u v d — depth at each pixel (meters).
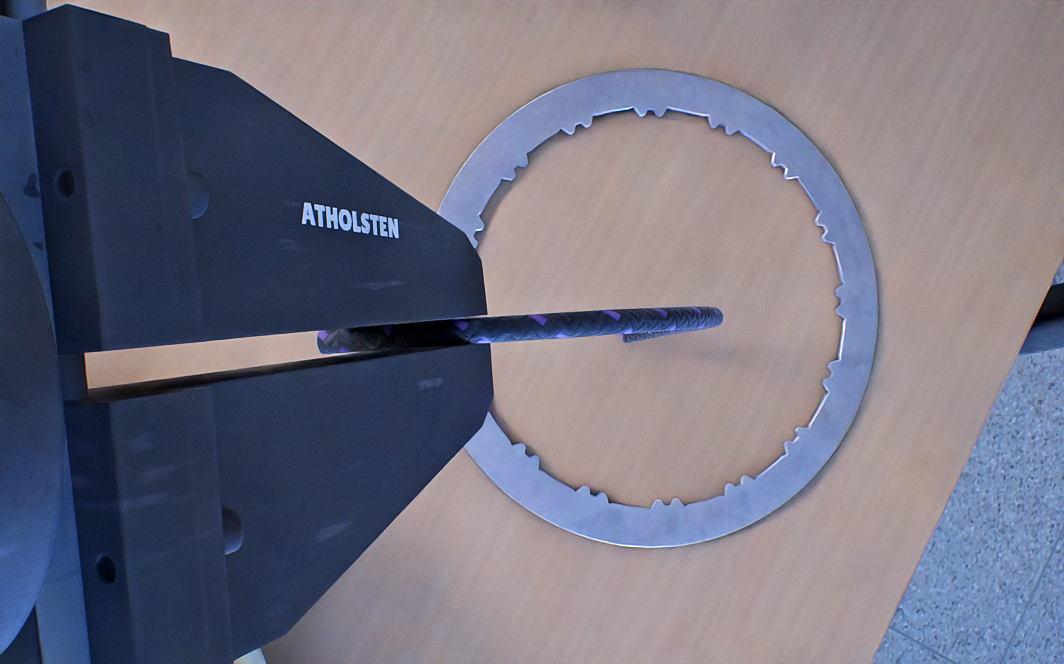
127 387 0.114
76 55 0.087
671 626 0.278
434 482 0.266
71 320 0.090
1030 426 1.127
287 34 0.262
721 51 0.286
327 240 0.127
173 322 0.095
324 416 0.124
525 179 0.274
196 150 0.108
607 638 0.274
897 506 0.292
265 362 0.259
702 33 0.285
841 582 0.288
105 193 0.089
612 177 0.278
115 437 0.088
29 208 0.089
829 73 0.292
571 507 0.272
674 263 0.281
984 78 0.302
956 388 0.297
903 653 1.089
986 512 1.113
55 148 0.089
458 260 0.157
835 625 0.288
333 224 0.129
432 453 0.147
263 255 0.116
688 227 0.282
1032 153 0.305
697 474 0.281
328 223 0.127
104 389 0.114
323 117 0.264
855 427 0.291
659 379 0.279
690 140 0.283
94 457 0.090
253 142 0.116
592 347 0.276
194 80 0.108
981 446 1.115
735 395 0.284
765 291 0.286
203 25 0.258
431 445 0.147
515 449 0.269
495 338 0.159
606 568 0.275
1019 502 1.122
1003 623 1.114
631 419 0.278
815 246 0.290
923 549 0.294
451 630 0.266
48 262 0.091
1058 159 0.306
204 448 0.098
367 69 0.266
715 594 0.281
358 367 0.131
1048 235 0.305
